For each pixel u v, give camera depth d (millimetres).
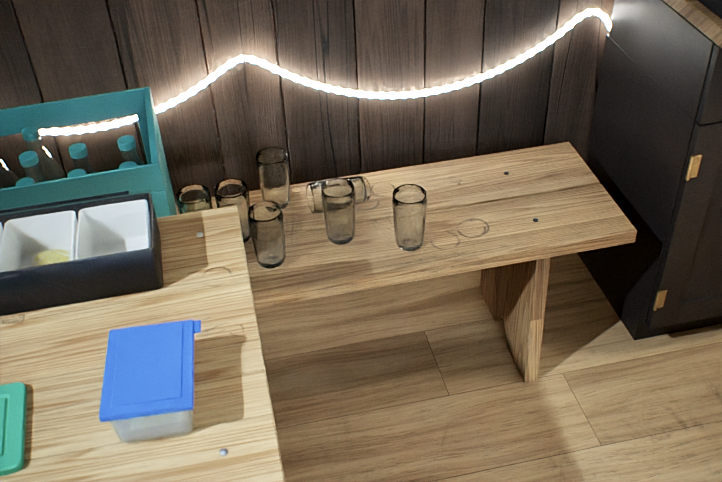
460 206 1960
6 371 1213
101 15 1803
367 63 2005
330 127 2092
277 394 2125
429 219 1920
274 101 2017
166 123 1991
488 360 2185
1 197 1505
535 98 2170
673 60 1790
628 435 1987
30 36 1798
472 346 2226
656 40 1844
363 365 2189
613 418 2027
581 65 2139
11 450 1090
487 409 2062
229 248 1409
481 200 1967
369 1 1910
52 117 1752
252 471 1065
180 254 1402
